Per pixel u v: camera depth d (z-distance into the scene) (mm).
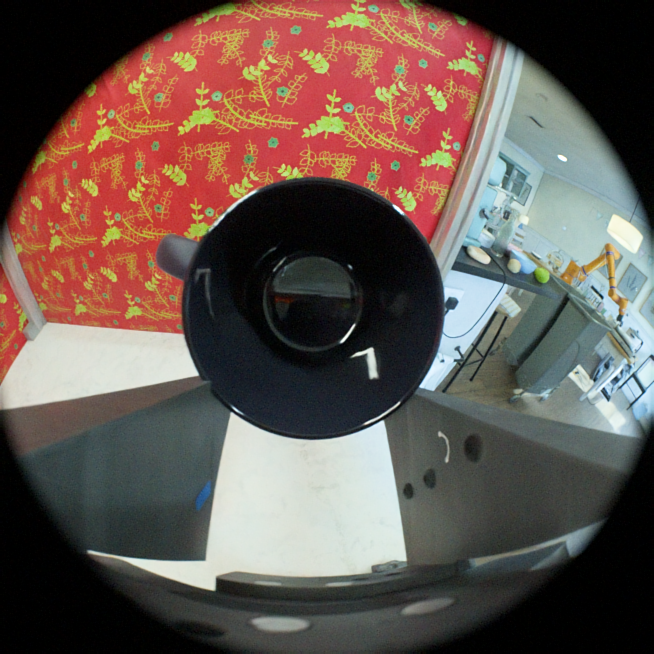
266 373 108
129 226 308
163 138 229
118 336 439
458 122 253
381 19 137
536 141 2202
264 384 97
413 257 75
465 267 586
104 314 418
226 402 69
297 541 256
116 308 415
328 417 82
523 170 3136
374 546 262
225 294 95
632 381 1751
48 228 244
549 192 3362
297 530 269
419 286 79
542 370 1239
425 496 53
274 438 374
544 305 1273
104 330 438
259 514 276
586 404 1557
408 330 90
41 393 265
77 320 411
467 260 607
